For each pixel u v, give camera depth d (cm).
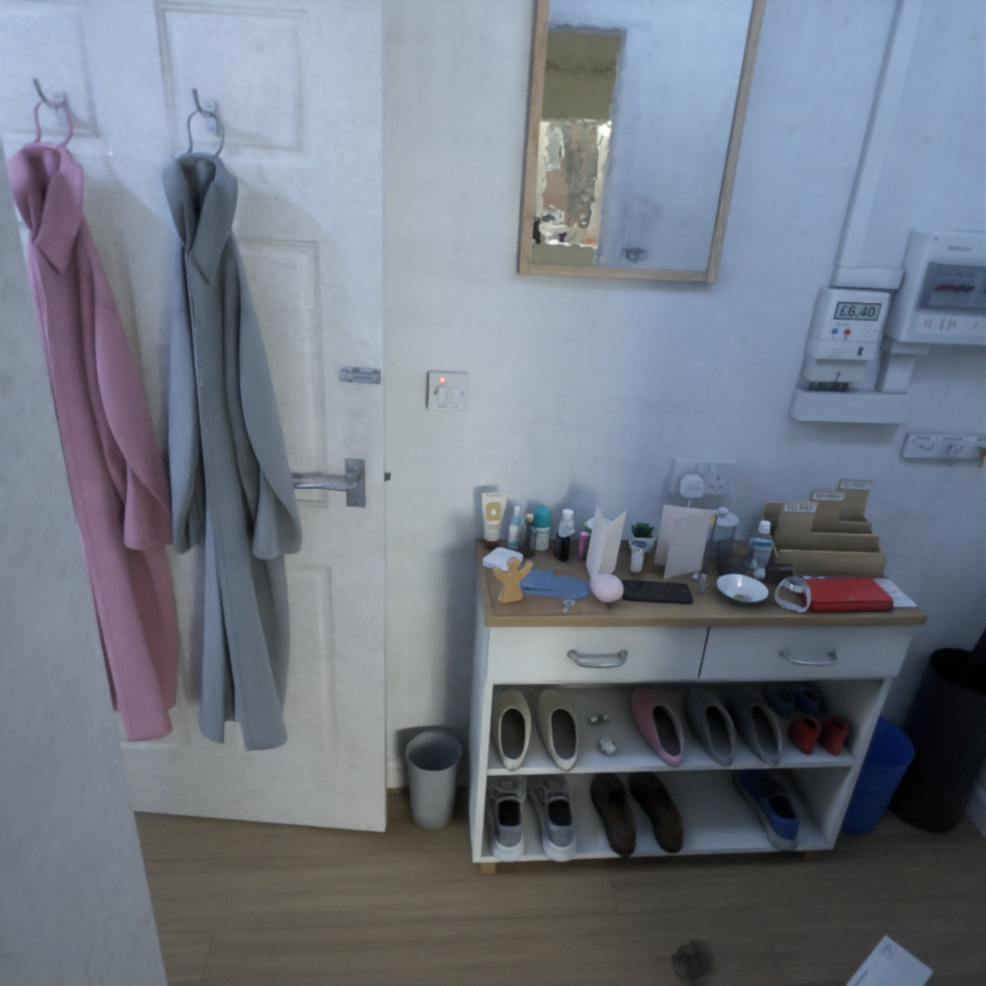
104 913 33.7
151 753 193.4
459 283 159.2
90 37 127.6
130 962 37.1
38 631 27.4
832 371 169.9
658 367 170.9
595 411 174.1
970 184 159.9
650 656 163.4
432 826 202.8
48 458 34.2
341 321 144.5
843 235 160.9
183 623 175.9
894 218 161.5
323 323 144.8
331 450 155.8
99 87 130.3
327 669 180.8
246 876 187.8
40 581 27.5
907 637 167.5
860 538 178.7
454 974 169.1
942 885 197.2
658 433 177.8
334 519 162.5
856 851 205.2
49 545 28.2
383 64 127.6
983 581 204.9
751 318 168.0
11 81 130.2
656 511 186.7
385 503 162.9
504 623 154.9
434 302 160.4
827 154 154.8
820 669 169.2
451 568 188.4
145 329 147.0
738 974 172.8
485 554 176.8
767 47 145.5
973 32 147.6
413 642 196.8
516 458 177.3
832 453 184.2
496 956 173.3
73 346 138.5
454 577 189.6
